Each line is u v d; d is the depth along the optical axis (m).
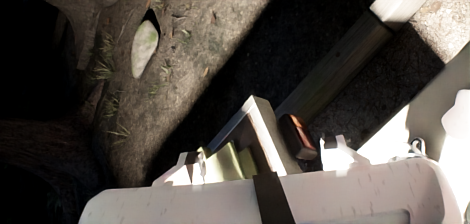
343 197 0.175
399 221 0.156
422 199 0.161
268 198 0.174
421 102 0.489
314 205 0.175
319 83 1.488
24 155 3.490
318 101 1.543
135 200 0.200
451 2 1.186
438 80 0.473
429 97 0.480
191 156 0.247
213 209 0.185
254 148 0.944
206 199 0.192
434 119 0.468
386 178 0.180
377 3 1.330
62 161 3.599
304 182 0.190
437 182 0.164
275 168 0.872
